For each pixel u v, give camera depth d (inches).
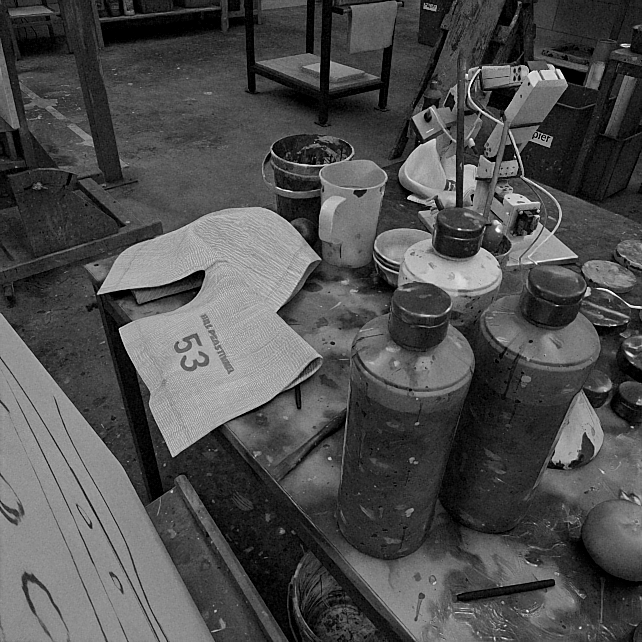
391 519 17.30
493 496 18.37
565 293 14.42
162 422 23.76
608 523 18.01
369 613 19.17
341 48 193.66
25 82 152.35
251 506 53.20
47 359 67.96
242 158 117.16
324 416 23.59
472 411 17.25
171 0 191.18
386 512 17.10
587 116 90.40
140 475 55.49
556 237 36.15
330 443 22.49
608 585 18.31
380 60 182.85
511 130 31.12
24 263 75.44
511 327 15.50
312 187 33.32
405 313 13.65
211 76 162.51
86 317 74.49
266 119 135.98
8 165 68.97
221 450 58.20
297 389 24.42
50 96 143.97
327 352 26.75
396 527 17.57
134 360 26.52
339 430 23.03
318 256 31.36
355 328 28.23
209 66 170.63
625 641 16.97
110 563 10.42
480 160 33.75
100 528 11.43
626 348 26.70
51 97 143.39
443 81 111.25
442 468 16.72
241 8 218.89
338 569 19.85
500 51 103.65
